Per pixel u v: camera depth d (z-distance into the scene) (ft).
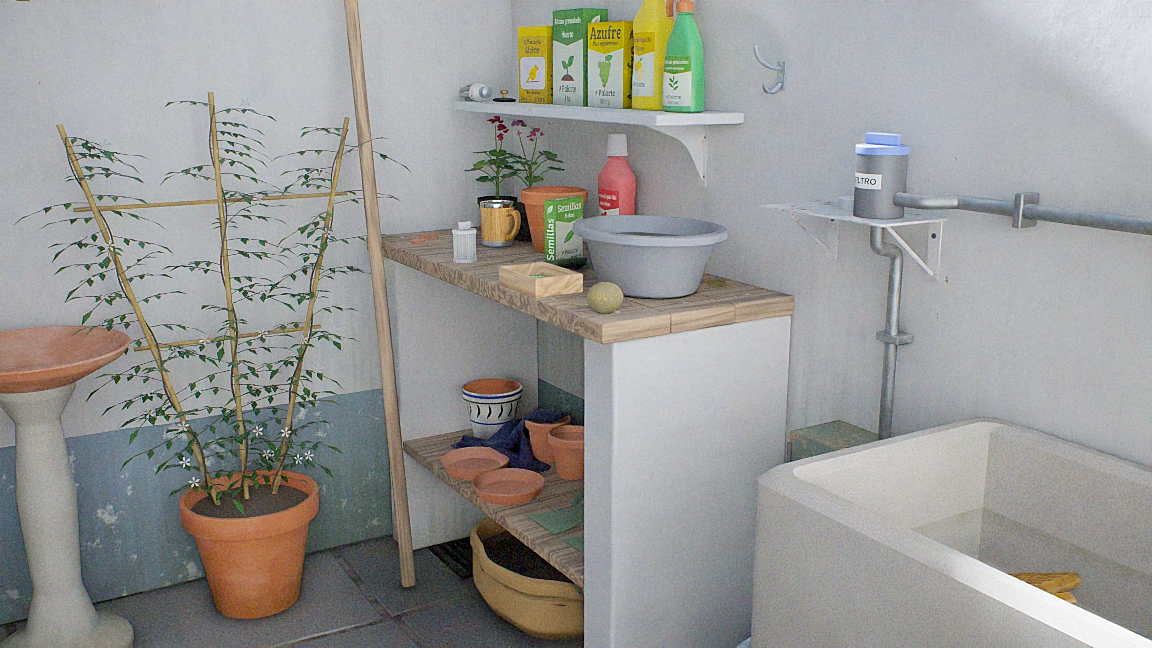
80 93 7.675
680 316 6.177
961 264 5.528
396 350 8.912
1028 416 5.293
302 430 9.029
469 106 8.646
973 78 5.334
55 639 7.405
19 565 8.098
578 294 6.655
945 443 5.160
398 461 8.545
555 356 9.318
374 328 9.177
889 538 4.081
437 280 8.920
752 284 6.972
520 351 9.469
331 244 8.838
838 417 6.436
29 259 7.719
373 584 8.742
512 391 9.157
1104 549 4.857
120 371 8.192
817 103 6.275
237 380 8.044
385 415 8.523
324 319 8.932
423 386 9.048
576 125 8.571
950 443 5.177
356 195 8.405
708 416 6.469
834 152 6.206
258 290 8.603
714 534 6.687
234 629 8.044
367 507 9.486
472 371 9.261
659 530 6.448
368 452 9.380
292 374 8.888
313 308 8.865
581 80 7.769
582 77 7.749
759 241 6.863
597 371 6.196
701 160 7.223
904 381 5.953
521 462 8.346
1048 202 5.058
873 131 5.933
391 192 9.020
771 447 6.790
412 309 8.856
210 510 8.176
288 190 8.572
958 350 5.609
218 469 8.732
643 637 6.553
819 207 5.981
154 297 8.208
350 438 9.266
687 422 6.393
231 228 8.399
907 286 5.855
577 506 7.649
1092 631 3.396
